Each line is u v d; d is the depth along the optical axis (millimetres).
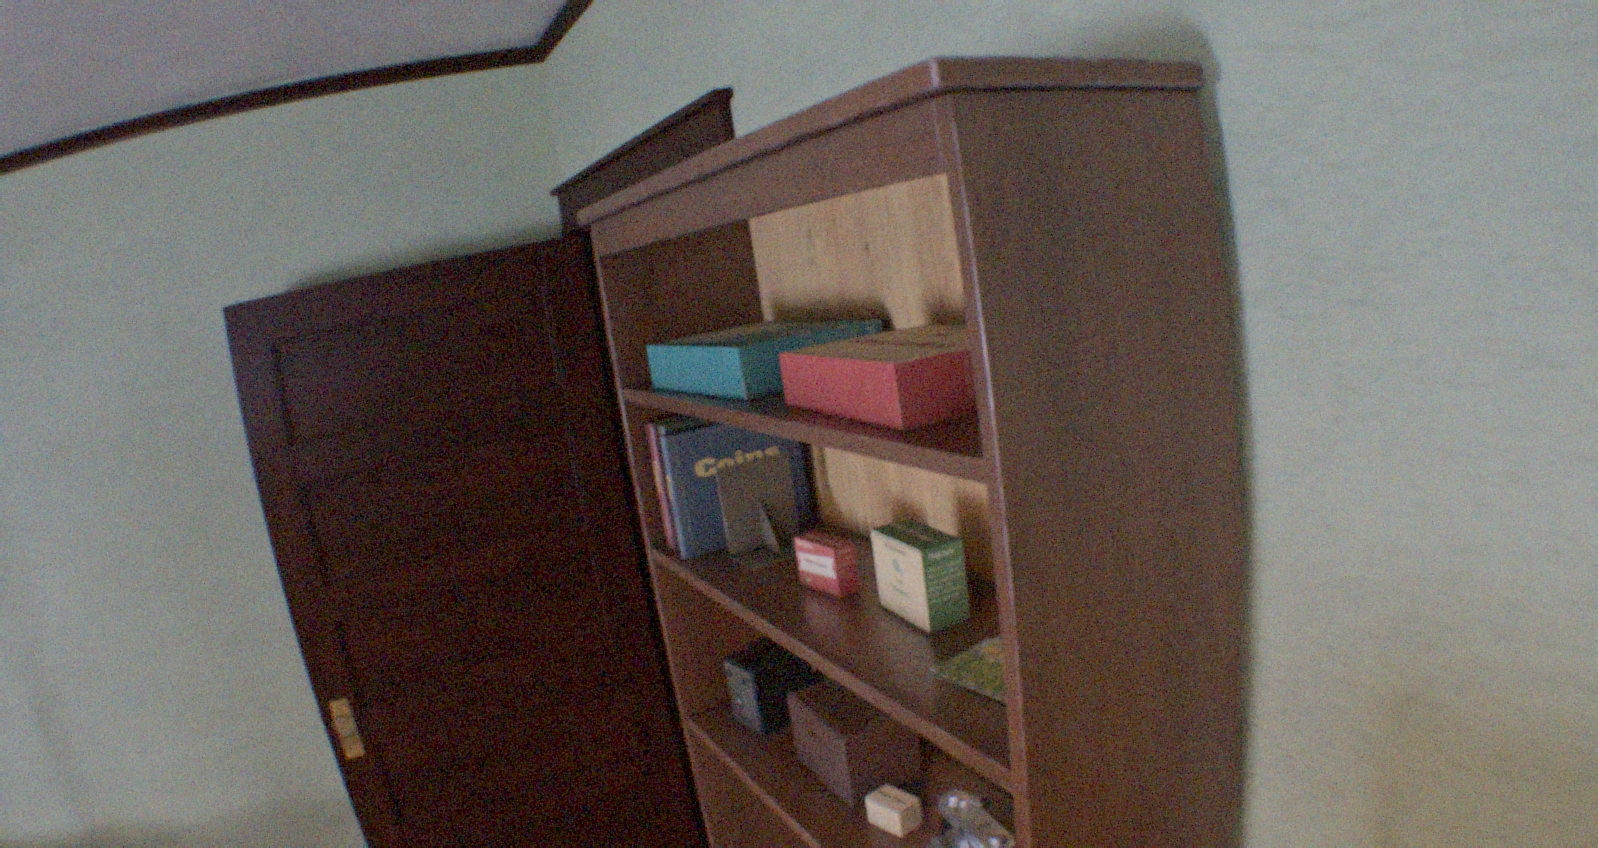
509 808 2527
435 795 2448
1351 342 650
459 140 2488
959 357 809
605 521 2574
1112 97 656
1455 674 600
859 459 1332
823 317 1338
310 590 2260
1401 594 642
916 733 1196
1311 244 664
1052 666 675
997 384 628
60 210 1995
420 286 2314
